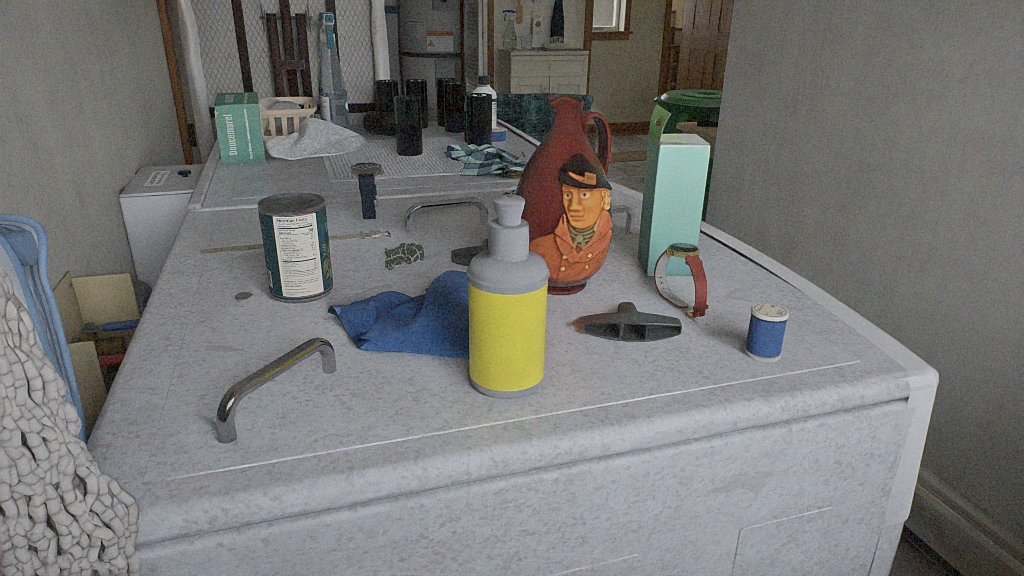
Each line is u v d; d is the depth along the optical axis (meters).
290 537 0.461
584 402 0.548
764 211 2.220
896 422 0.612
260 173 1.232
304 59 1.614
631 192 1.134
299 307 0.702
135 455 0.479
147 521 0.426
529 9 4.899
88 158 1.018
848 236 1.886
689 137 0.768
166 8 1.726
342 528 0.471
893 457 0.631
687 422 0.535
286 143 1.406
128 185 1.196
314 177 1.212
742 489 0.583
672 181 0.749
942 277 1.617
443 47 5.041
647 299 0.735
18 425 0.311
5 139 0.738
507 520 0.515
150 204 1.164
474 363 0.548
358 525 0.474
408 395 0.553
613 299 0.734
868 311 1.845
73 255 0.908
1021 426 1.471
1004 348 1.489
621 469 0.531
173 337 0.640
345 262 0.820
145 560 0.434
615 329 0.661
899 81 1.674
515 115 3.558
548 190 0.681
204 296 0.724
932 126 1.600
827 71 1.895
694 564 0.602
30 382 0.315
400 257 0.794
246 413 0.526
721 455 0.559
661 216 0.765
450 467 0.481
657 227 0.771
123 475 0.459
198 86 1.580
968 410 1.589
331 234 0.913
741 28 2.234
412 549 0.497
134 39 1.411
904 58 1.653
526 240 0.517
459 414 0.529
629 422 0.526
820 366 0.607
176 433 0.501
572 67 4.828
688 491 0.564
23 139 0.786
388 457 0.481
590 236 0.691
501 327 0.520
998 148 1.454
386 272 0.793
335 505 0.463
